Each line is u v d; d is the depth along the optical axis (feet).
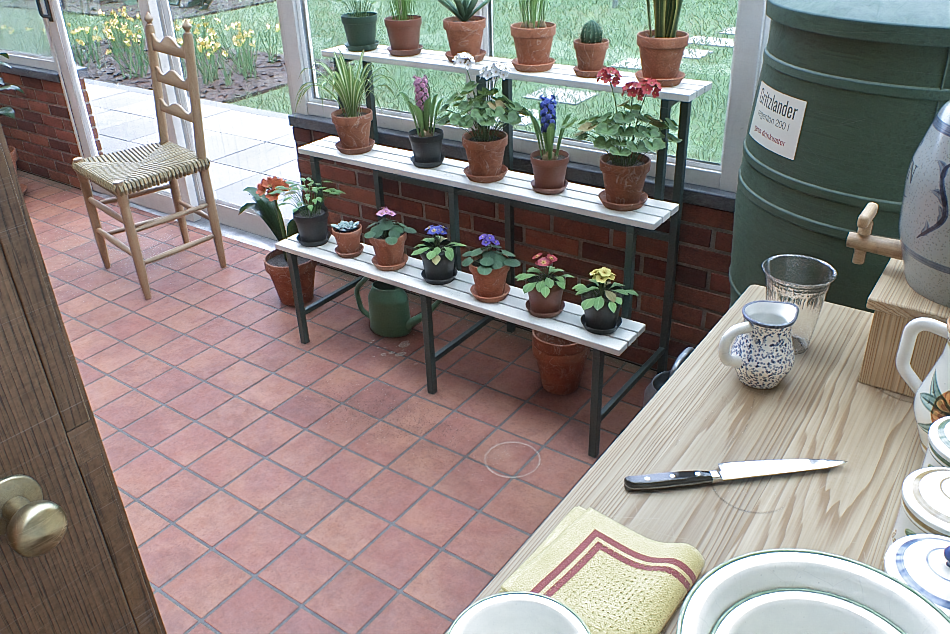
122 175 9.446
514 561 2.682
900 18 3.902
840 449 3.121
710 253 7.185
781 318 3.477
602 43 6.550
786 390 3.481
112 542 1.767
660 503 2.898
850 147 4.242
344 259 7.933
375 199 9.421
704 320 7.527
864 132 4.173
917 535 2.258
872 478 2.968
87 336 9.100
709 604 1.886
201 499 6.642
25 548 1.452
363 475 6.844
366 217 9.641
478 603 2.207
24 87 13.256
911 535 2.260
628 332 6.519
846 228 4.397
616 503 2.907
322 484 6.760
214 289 10.026
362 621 5.503
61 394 1.575
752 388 3.504
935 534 2.309
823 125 4.325
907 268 3.332
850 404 3.374
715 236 7.105
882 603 1.897
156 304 9.729
